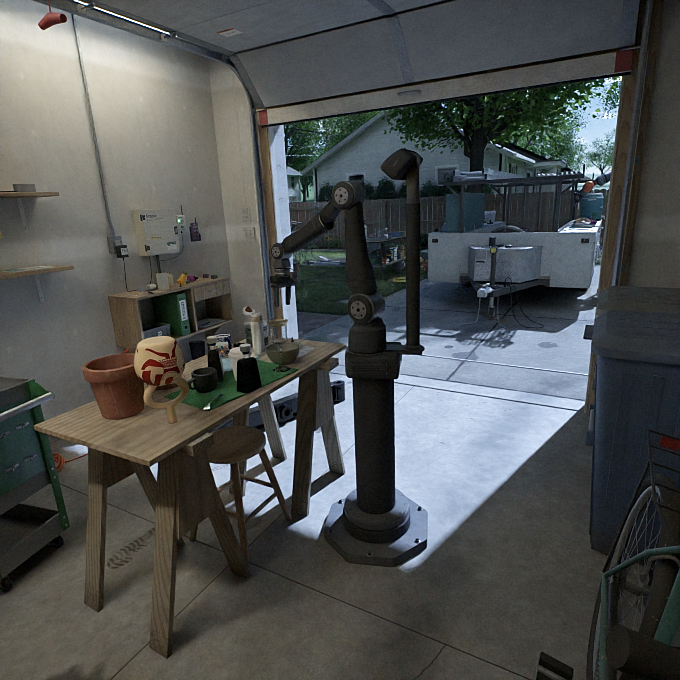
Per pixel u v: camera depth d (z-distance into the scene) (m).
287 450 2.820
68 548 2.068
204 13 2.605
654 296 2.191
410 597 1.737
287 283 2.009
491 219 8.192
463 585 1.780
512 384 3.666
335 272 9.963
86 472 2.672
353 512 2.005
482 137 11.652
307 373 2.177
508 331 5.115
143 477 1.883
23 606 1.770
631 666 0.340
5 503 1.819
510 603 1.693
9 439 1.816
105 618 1.702
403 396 3.532
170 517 1.503
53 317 2.976
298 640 1.584
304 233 1.857
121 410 1.578
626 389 1.638
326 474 2.551
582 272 5.546
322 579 1.837
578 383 3.631
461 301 6.711
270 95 3.495
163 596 1.535
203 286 3.659
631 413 1.659
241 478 2.228
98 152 3.104
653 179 2.642
